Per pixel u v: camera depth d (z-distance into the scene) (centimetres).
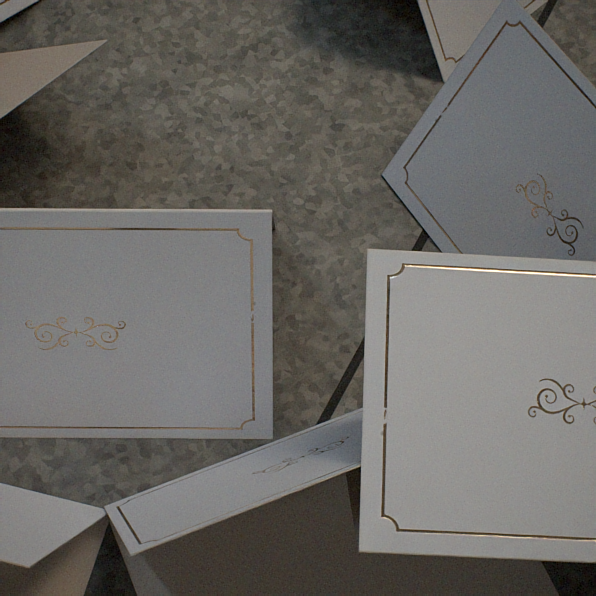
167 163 44.9
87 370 39.3
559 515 33.6
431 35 45.4
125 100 46.1
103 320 38.5
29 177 44.7
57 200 44.3
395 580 38.4
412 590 38.3
